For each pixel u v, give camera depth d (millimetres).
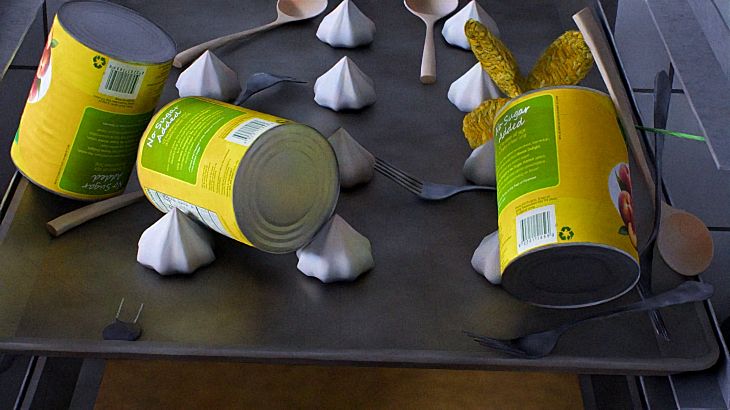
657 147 877
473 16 1199
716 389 806
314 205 879
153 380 1007
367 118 1084
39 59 1462
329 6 1277
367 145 1045
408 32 1232
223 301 861
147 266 887
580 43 979
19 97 1481
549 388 1017
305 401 993
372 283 884
